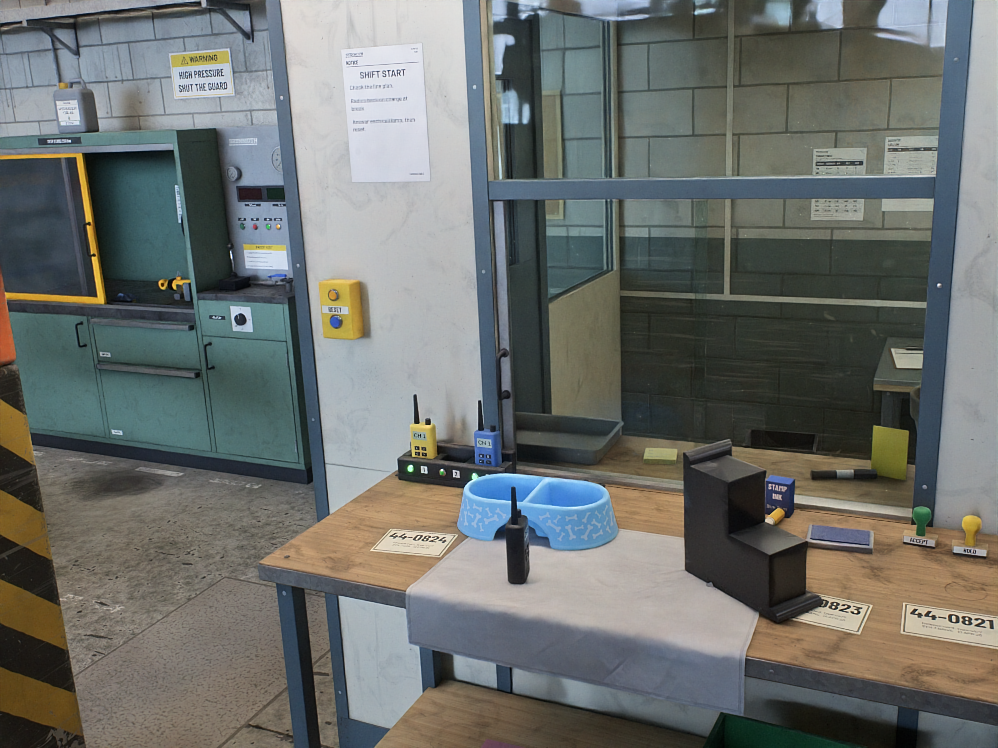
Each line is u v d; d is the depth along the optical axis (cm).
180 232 565.2
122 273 592.5
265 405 475.6
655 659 158.2
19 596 225.2
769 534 166.0
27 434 224.0
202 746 285.1
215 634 346.8
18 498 223.0
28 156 501.5
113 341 508.0
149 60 545.9
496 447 220.8
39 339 531.3
